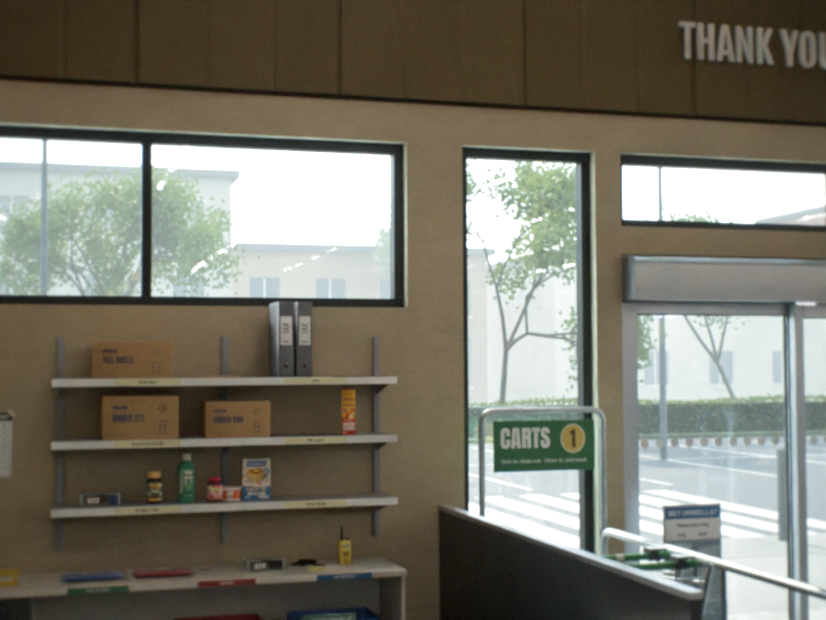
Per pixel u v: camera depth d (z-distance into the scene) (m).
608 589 4.442
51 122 5.906
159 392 5.994
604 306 6.680
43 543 5.813
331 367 6.240
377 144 6.431
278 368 5.877
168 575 5.661
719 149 6.920
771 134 7.019
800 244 7.041
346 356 6.264
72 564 5.845
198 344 6.057
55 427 5.850
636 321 6.774
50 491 5.832
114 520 5.908
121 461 5.929
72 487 5.860
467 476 6.492
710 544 6.586
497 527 5.525
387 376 6.320
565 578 4.809
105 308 5.939
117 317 5.953
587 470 6.686
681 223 6.911
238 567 5.933
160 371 5.733
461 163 6.484
